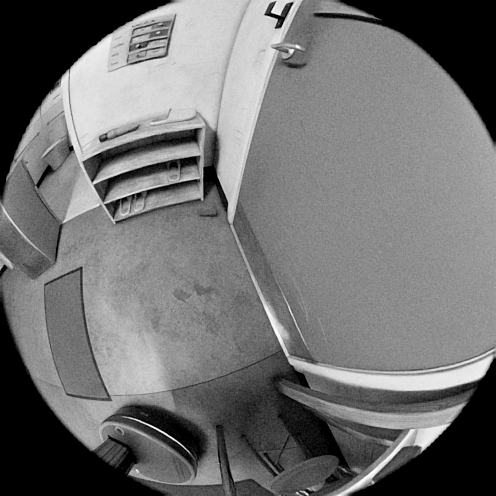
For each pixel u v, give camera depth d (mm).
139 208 891
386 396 208
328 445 434
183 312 755
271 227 614
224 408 551
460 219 88
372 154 203
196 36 227
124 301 674
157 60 281
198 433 422
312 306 492
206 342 714
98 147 415
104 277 683
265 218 638
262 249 741
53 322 354
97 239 760
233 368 679
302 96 271
